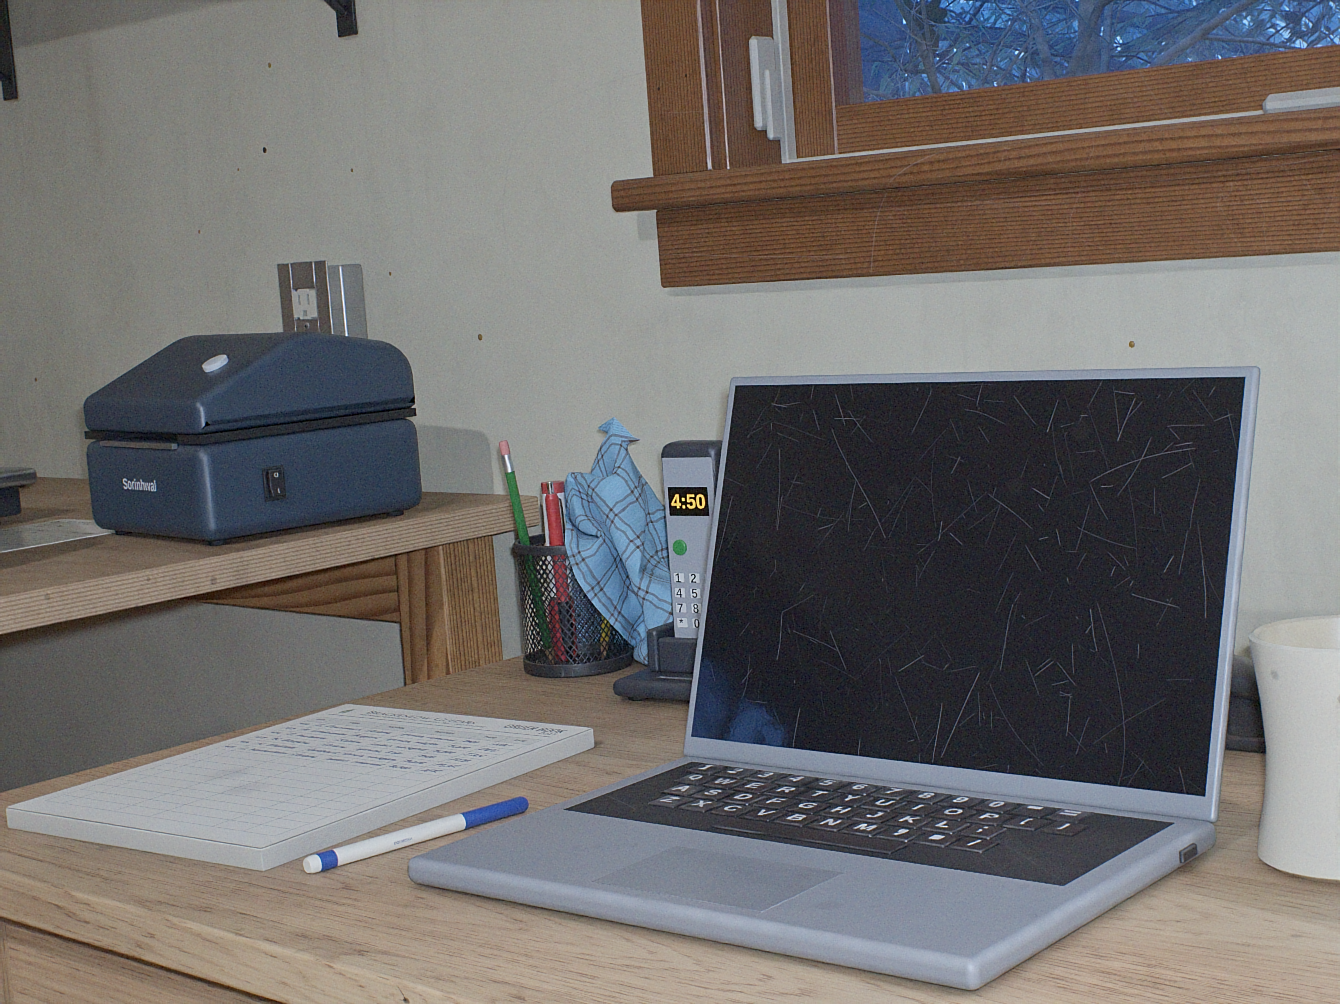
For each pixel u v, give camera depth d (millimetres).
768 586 1205
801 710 1176
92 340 2201
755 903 940
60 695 2340
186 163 2049
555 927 979
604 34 1659
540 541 1608
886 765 1135
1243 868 992
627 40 1644
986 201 1425
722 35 1583
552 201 1723
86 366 2215
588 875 1002
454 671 1737
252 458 1584
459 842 1074
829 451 1195
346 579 1855
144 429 1616
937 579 1136
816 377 1211
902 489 1160
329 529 1633
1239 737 1204
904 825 1042
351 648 1980
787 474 1211
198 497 1564
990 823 1035
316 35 1893
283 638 2049
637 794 1142
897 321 1507
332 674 2005
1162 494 1062
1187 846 992
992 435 1130
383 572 1819
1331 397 1296
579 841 1060
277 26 1928
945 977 856
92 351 2204
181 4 2020
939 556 1137
